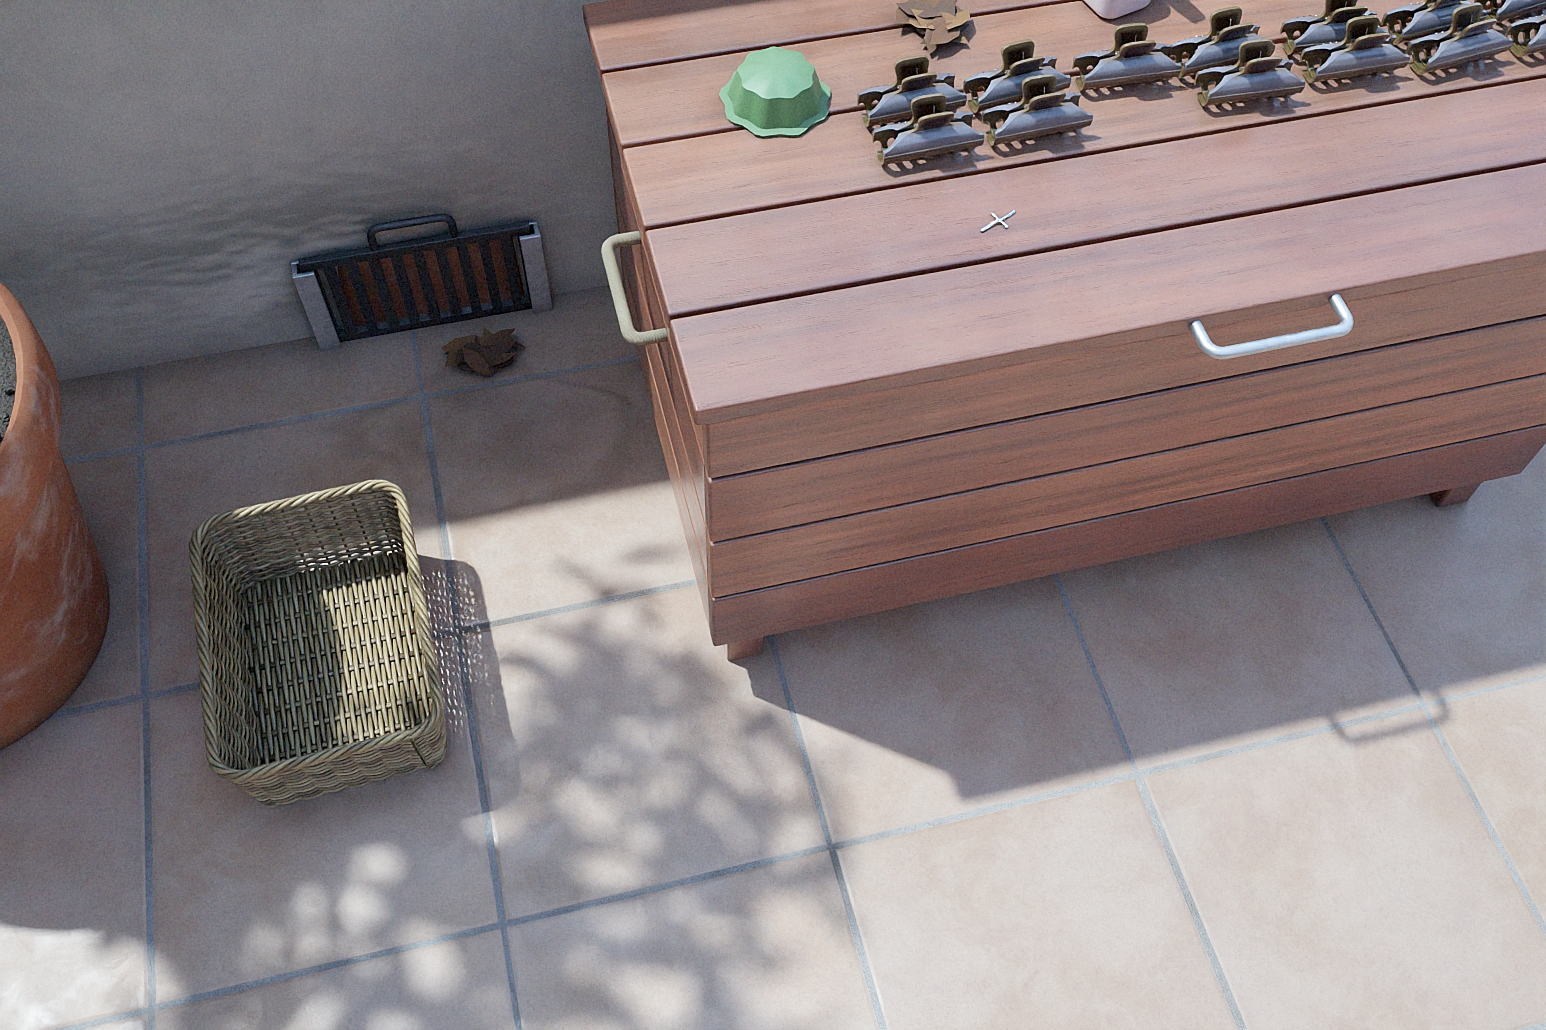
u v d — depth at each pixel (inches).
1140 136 47.79
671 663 58.44
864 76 49.14
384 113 57.68
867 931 52.67
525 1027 50.61
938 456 47.85
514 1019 50.75
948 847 54.45
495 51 56.51
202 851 53.84
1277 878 54.03
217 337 65.83
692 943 52.31
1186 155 47.34
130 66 53.07
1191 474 53.36
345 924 52.46
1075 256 44.82
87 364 65.22
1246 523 58.05
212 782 55.32
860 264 44.47
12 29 50.68
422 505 62.36
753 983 51.58
